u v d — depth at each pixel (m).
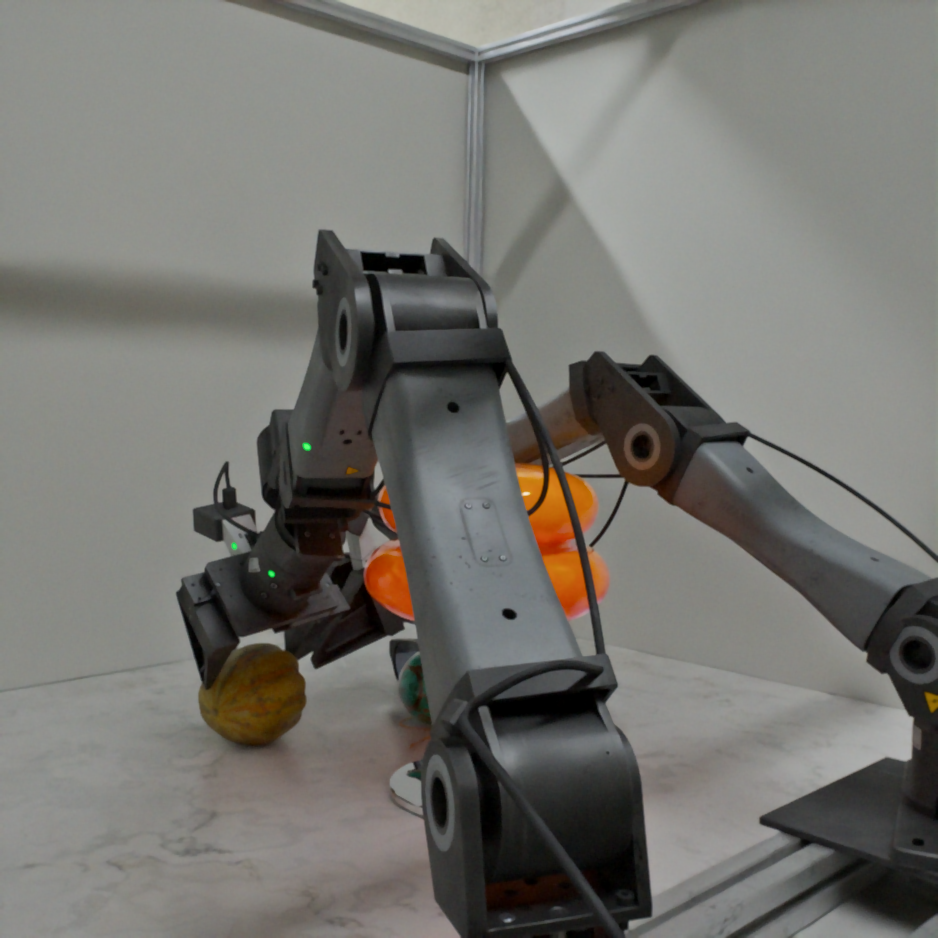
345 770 0.942
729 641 1.316
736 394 1.298
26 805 0.848
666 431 0.856
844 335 1.198
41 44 1.149
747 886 0.640
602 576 0.843
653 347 1.381
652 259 1.377
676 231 1.350
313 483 0.801
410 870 0.746
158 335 1.264
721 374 1.311
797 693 1.223
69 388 1.195
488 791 0.422
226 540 0.968
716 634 1.329
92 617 1.230
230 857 0.760
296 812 0.845
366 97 1.451
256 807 0.853
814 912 0.681
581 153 1.453
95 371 1.214
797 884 0.663
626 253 1.406
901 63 1.143
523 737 0.427
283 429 0.817
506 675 0.441
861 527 1.192
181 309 1.282
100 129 1.200
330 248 0.617
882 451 1.172
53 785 0.892
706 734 1.065
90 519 1.221
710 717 1.123
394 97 1.484
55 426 1.186
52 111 1.162
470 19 2.179
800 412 1.239
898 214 1.151
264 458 0.915
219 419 1.327
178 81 1.261
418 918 0.677
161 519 1.282
